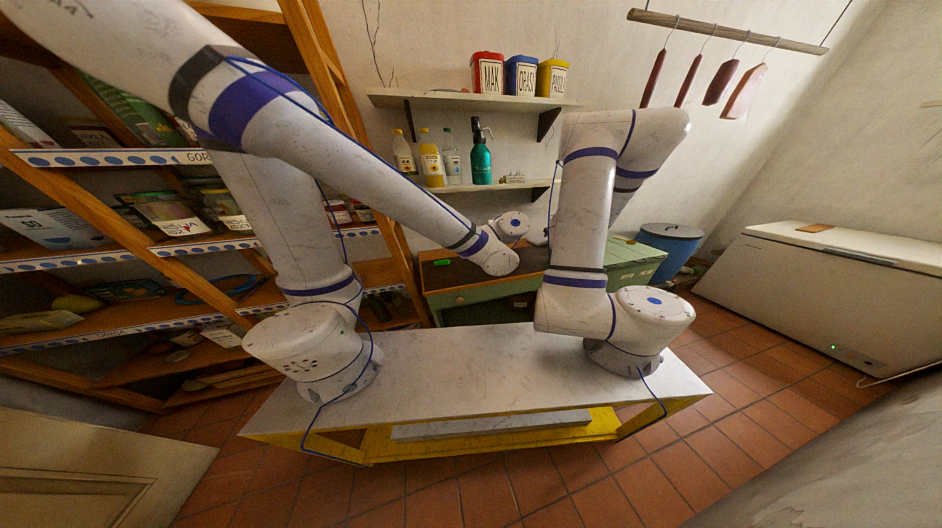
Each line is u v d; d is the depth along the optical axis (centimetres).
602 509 77.7
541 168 121.4
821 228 139.3
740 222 199.2
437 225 40.5
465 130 98.6
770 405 108.6
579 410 89.3
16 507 52.8
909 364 107.2
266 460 92.4
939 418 64.7
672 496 80.3
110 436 68.2
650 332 45.8
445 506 79.2
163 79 20.1
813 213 160.6
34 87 60.7
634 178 59.4
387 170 33.5
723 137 146.2
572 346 66.1
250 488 84.5
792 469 76.0
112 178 75.9
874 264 108.9
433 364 61.2
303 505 80.1
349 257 121.2
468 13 76.1
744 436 96.9
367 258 124.9
